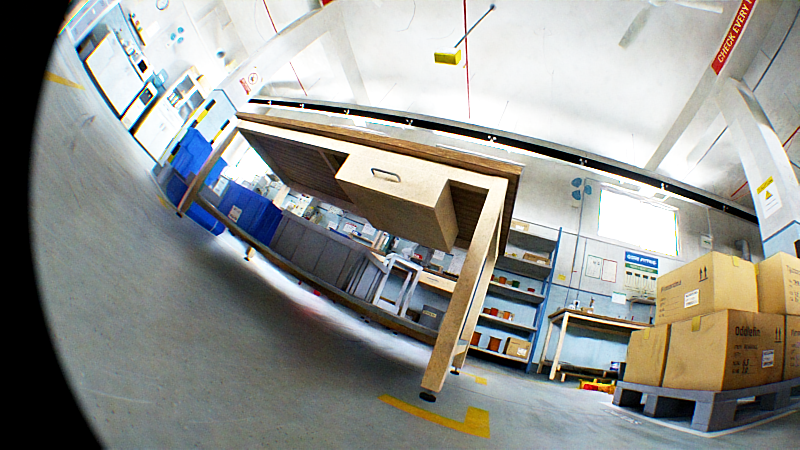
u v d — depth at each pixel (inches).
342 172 34.97
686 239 143.44
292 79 180.25
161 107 81.79
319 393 12.11
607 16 91.41
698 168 139.70
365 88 172.51
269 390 8.57
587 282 131.61
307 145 39.54
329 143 38.63
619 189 162.91
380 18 120.77
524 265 124.30
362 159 36.19
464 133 141.25
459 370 51.37
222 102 69.99
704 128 102.93
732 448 9.06
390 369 28.92
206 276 17.67
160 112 82.11
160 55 68.90
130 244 6.77
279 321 23.05
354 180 34.24
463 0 94.55
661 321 42.61
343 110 151.49
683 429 18.77
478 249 29.79
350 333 42.63
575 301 125.31
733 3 57.64
